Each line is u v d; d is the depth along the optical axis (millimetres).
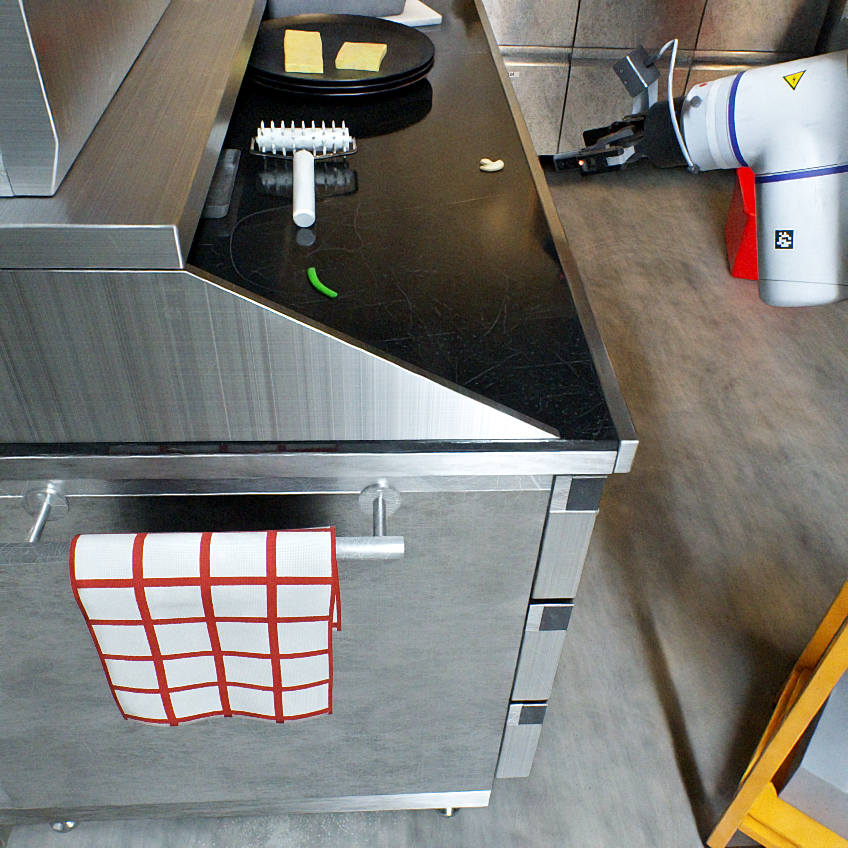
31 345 636
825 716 1214
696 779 1394
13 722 997
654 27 2642
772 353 2311
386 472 742
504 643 943
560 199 2954
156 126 700
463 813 1337
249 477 736
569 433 739
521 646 985
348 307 872
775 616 1649
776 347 2333
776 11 2630
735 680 1538
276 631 757
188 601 720
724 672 1550
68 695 964
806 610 1663
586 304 895
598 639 1592
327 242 970
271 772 1118
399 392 687
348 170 1114
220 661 791
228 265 924
